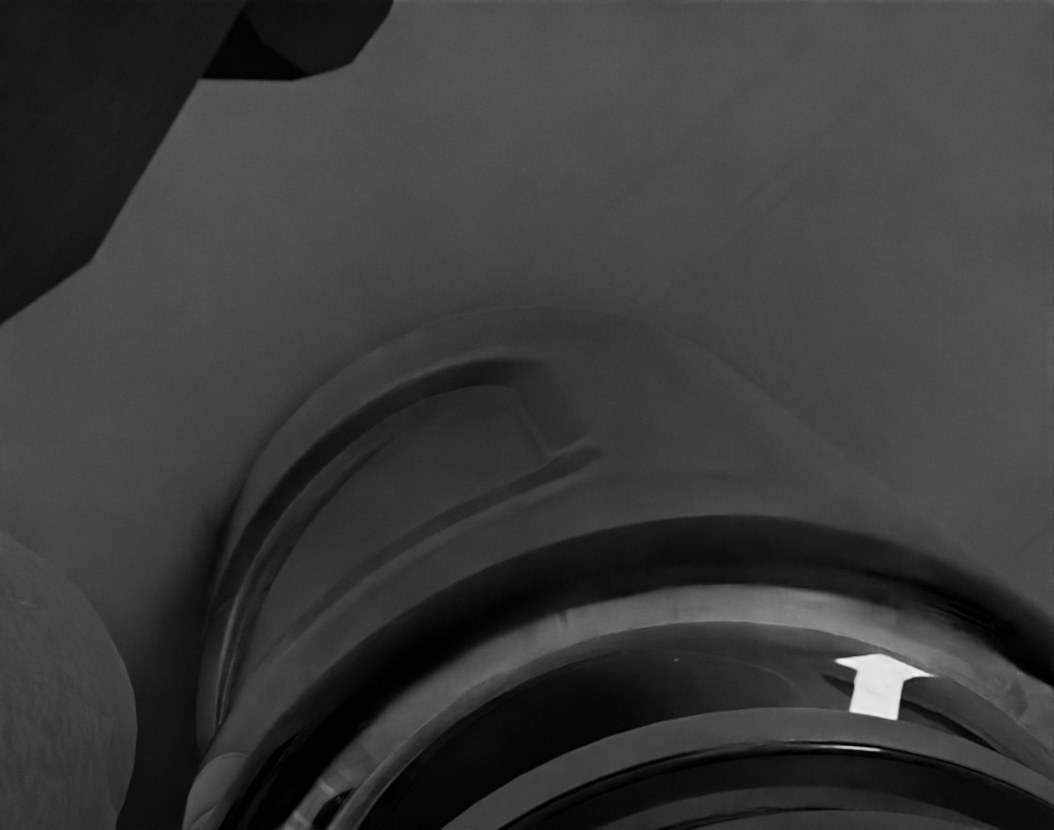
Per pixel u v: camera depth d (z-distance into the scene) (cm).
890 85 25.3
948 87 25.4
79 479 25.7
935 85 25.4
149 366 25.5
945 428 26.2
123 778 9.4
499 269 25.5
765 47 25.1
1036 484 26.5
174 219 25.1
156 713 26.3
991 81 25.4
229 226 25.2
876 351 26.0
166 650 26.2
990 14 25.2
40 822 8.8
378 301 25.5
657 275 25.6
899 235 25.7
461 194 25.3
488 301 25.6
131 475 25.7
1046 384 26.2
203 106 24.9
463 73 25.0
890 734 12.6
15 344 25.3
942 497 26.4
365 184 25.2
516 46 25.0
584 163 25.3
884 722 12.6
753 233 25.6
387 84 25.0
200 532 25.9
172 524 25.9
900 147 25.5
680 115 25.2
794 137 25.4
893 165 25.5
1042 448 26.4
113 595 26.0
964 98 25.4
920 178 25.6
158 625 26.1
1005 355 26.1
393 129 25.1
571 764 12.5
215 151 25.0
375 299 25.5
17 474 25.6
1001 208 25.7
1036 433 26.3
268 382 25.6
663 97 25.2
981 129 25.5
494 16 24.9
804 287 25.8
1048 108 25.5
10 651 8.8
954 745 12.6
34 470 25.6
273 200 25.1
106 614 26.0
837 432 26.2
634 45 25.0
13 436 25.5
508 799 12.6
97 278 25.2
